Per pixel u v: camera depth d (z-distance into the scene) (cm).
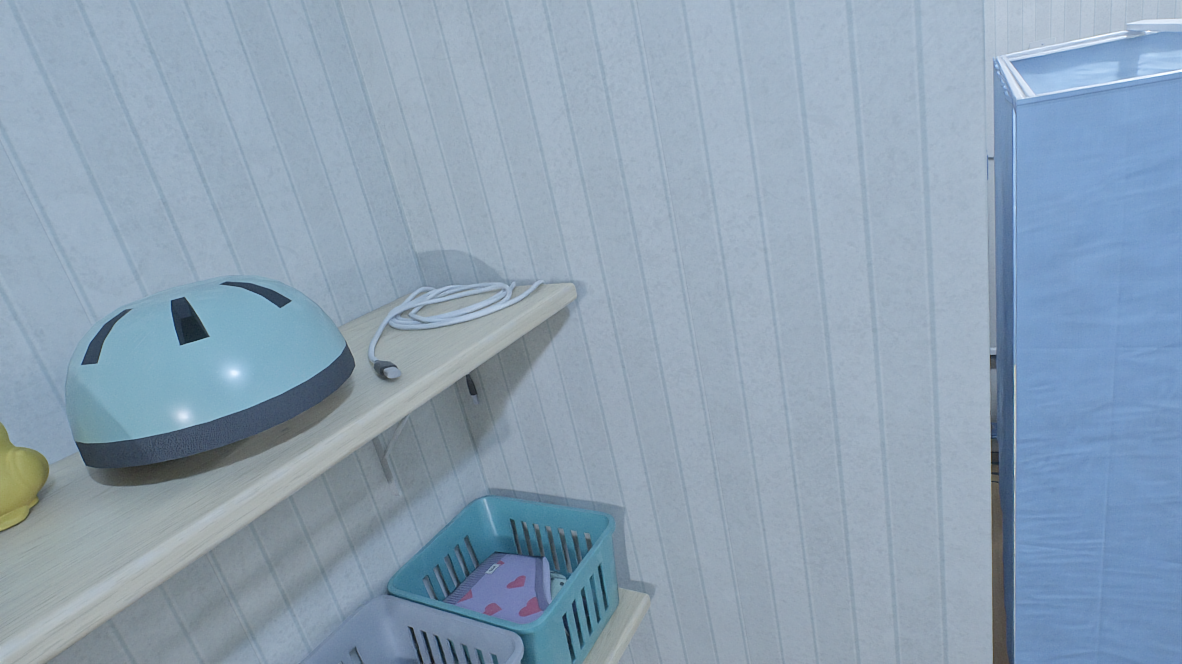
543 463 84.8
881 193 52.5
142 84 54.9
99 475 44.1
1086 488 87.5
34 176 48.5
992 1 243.5
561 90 62.8
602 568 75.1
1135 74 165.7
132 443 37.6
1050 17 237.2
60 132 49.9
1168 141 69.8
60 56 50.0
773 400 64.7
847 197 53.9
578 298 71.6
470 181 72.6
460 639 66.8
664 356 69.0
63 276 49.9
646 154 61.1
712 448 70.6
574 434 80.0
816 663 75.3
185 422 37.4
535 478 86.7
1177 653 90.0
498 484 91.1
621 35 57.9
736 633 79.8
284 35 66.3
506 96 66.1
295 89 67.3
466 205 74.2
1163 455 81.6
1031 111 74.4
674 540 78.7
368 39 71.9
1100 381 81.8
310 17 69.0
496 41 64.2
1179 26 119.0
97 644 51.4
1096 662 96.5
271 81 65.0
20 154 47.8
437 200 76.1
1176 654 90.2
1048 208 77.2
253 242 63.2
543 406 80.7
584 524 80.1
